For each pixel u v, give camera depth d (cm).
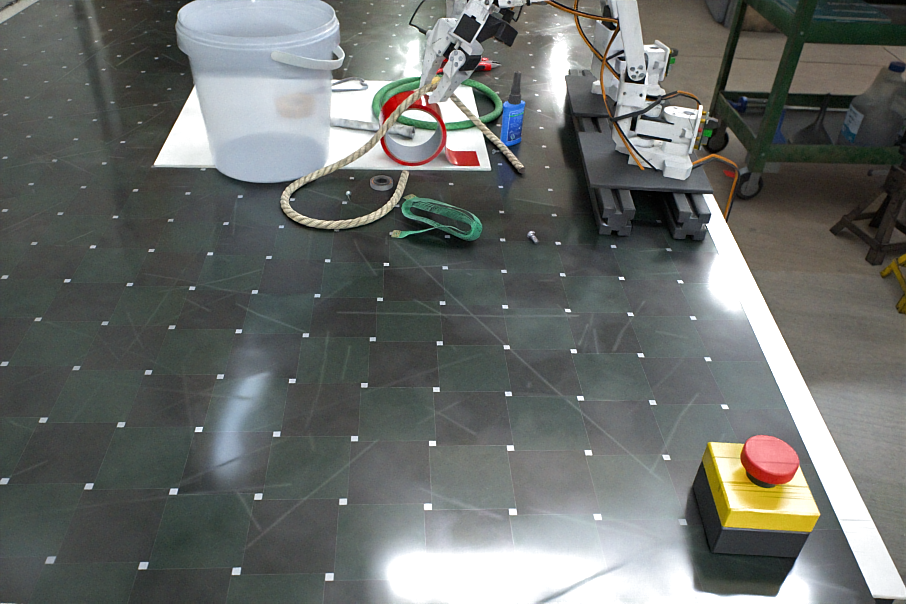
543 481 64.6
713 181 274.8
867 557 60.3
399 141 115.0
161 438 66.4
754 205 261.9
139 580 55.5
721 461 60.1
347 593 55.4
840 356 198.8
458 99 116.9
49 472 62.9
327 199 100.9
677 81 353.7
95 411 68.6
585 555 58.9
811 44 407.2
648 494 64.0
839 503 64.5
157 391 71.0
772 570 58.6
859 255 239.1
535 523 61.1
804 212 259.6
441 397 72.1
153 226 93.7
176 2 166.2
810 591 57.3
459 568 57.5
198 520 59.9
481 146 114.9
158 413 68.8
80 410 68.6
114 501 60.9
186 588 55.2
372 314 81.7
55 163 105.4
